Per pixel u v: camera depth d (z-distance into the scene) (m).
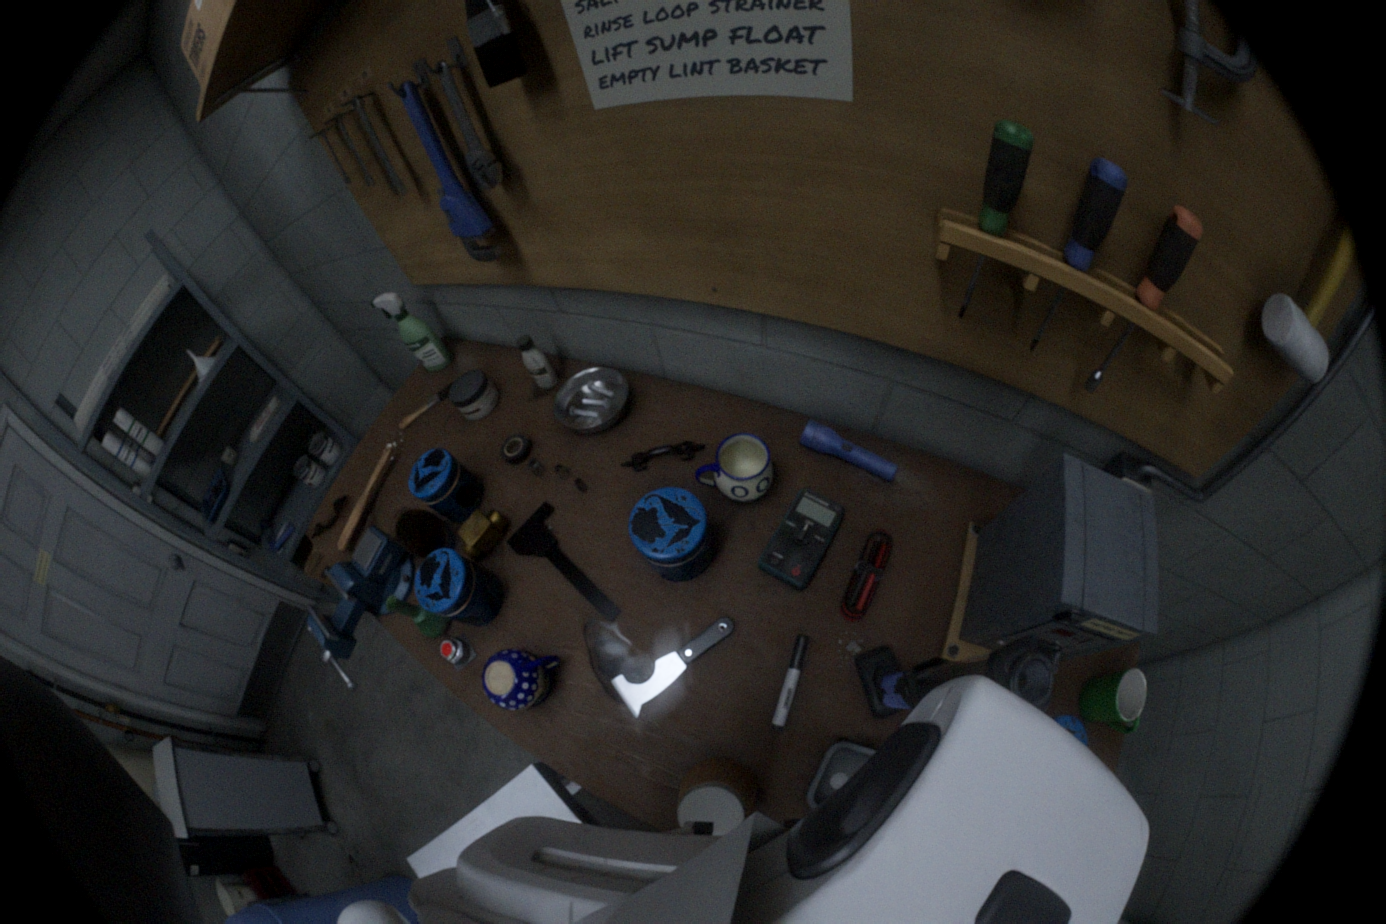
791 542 0.560
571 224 0.516
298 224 0.795
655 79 0.286
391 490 0.804
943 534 0.545
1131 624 0.213
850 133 0.267
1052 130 0.152
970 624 0.436
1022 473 0.524
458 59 0.287
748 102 0.280
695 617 0.565
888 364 0.514
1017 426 0.462
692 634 0.554
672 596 0.587
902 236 0.334
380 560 0.625
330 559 0.747
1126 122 0.093
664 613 0.576
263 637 1.419
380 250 0.787
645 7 0.211
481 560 0.673
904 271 0.367
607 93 0.315
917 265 0.352
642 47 0.254
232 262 0.896
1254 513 0.184
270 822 0.756
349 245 0.813
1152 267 0.145
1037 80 0.125
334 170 0.549
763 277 0.472
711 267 0.494
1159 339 0.182
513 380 0.886
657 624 0.570
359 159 0.440
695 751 0.472
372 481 0.781
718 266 0.488
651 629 0.568
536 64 0.293
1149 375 0.246
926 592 0.511
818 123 0.272
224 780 0.678
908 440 0.619
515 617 0.611
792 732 0.461
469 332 0.985
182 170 0.463
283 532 1.323
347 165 0.506
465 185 0.502
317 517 0.824
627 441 0.737
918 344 0.438
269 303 1.145
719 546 0.611
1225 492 0.230
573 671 0.554
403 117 0.388
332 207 0.676
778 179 0.346
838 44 0.193
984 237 0.231
